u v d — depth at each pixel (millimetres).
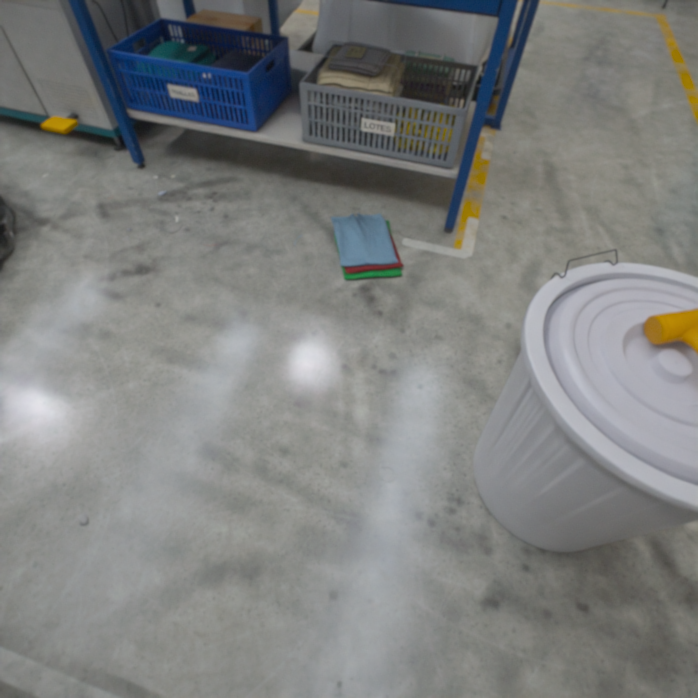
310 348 1386
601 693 881
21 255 1605
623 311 774
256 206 1824
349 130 1648
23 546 1012
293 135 1720
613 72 2794
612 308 780
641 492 637
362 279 1580
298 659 899
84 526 1043
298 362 1352
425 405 1274
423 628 938
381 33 2168
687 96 2605
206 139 2143
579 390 665
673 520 691
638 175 2063
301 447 1184
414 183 1962
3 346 1354
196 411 1239
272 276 1576
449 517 1083
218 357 1354
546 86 2638
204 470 1136
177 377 1306
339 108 1544
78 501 1078
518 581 999
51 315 1436
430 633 933
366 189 1922
